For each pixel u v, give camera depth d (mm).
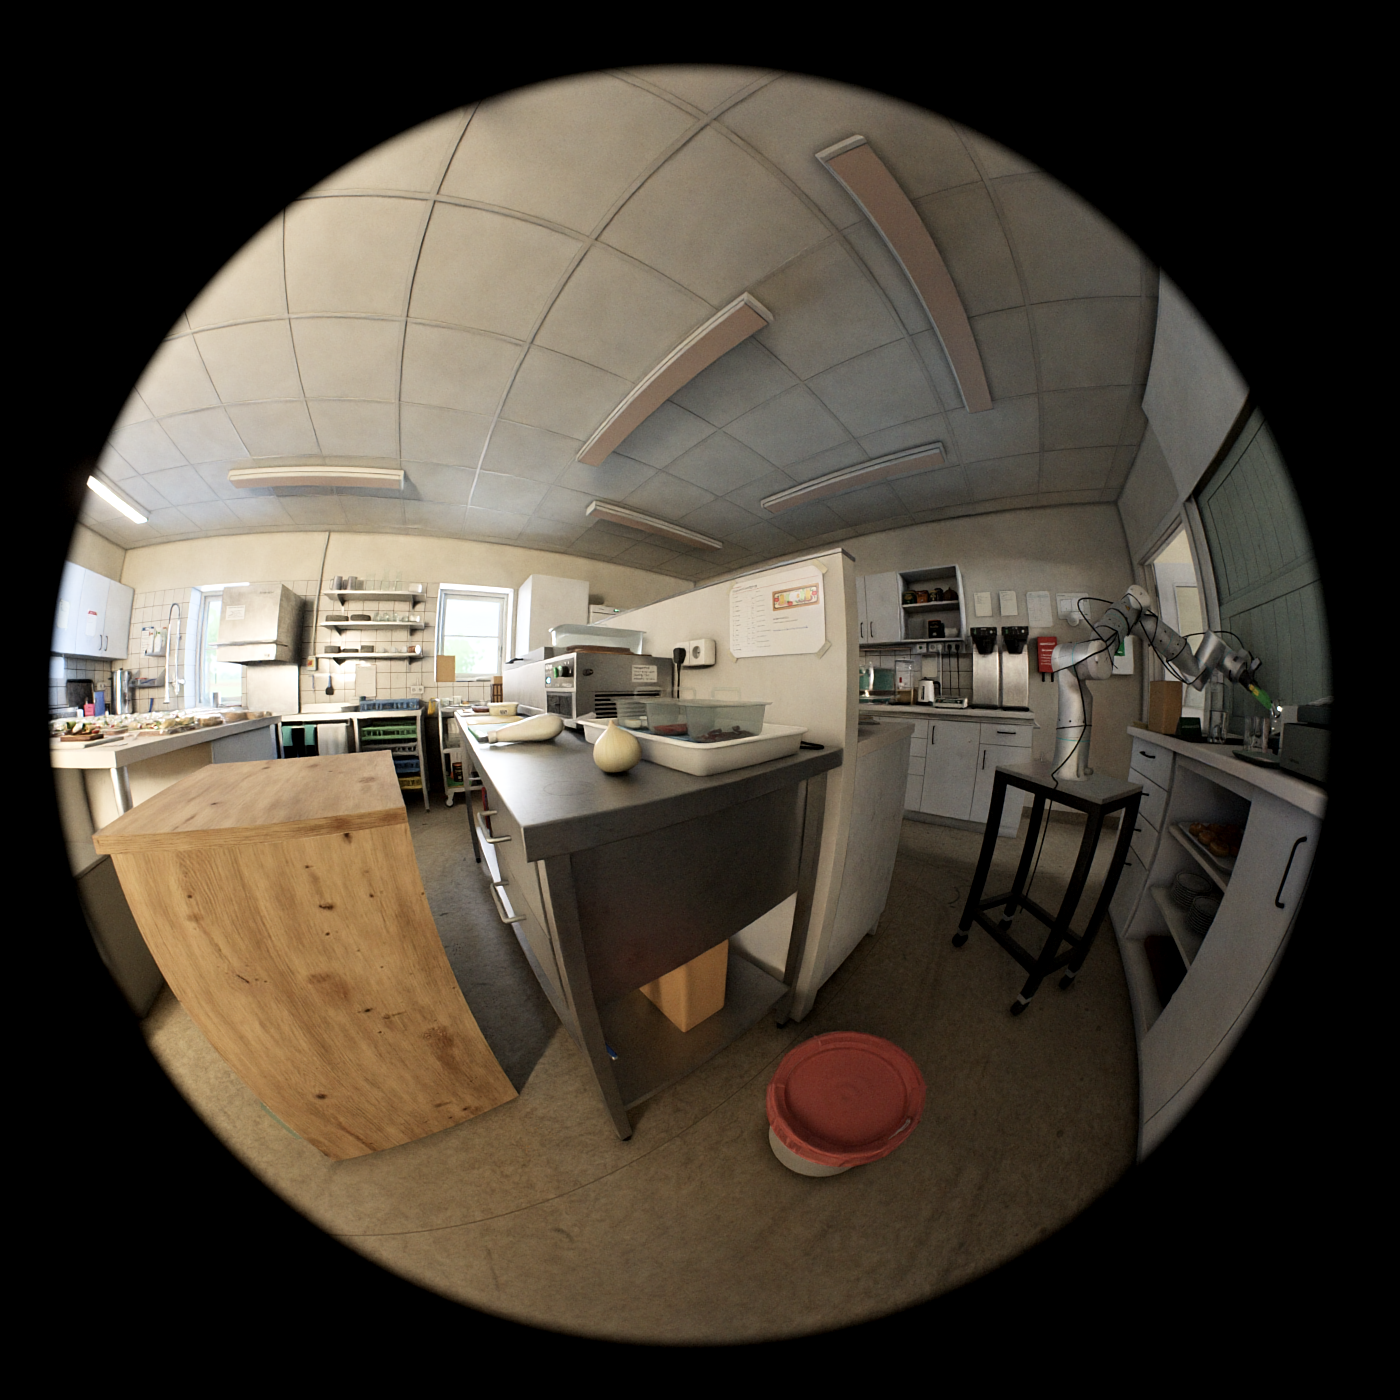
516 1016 724
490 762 532
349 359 540
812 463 1936
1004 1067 352
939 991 739
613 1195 221
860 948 1067
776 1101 359
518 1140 314
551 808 340
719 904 554
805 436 1657
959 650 2197
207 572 949
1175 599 764
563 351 985
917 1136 277
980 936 934
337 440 983
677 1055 519
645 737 558
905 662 2598
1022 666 1841
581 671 919
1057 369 507
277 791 325
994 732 1793
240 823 192
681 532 3103
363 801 386
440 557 2723
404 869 390
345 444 1050
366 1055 233
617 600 4135
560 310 748
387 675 2483
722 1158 333
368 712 1948
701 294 735
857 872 854
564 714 997
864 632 2773
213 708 1157
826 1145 247
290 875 239
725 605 968
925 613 2589
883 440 1548
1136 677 1187
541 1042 647
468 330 710
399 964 348
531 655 1278
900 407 1229
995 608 2109
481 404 1204
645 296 737
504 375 1048
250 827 200
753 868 611
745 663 921
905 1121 248
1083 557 1433
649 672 1067
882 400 1216
